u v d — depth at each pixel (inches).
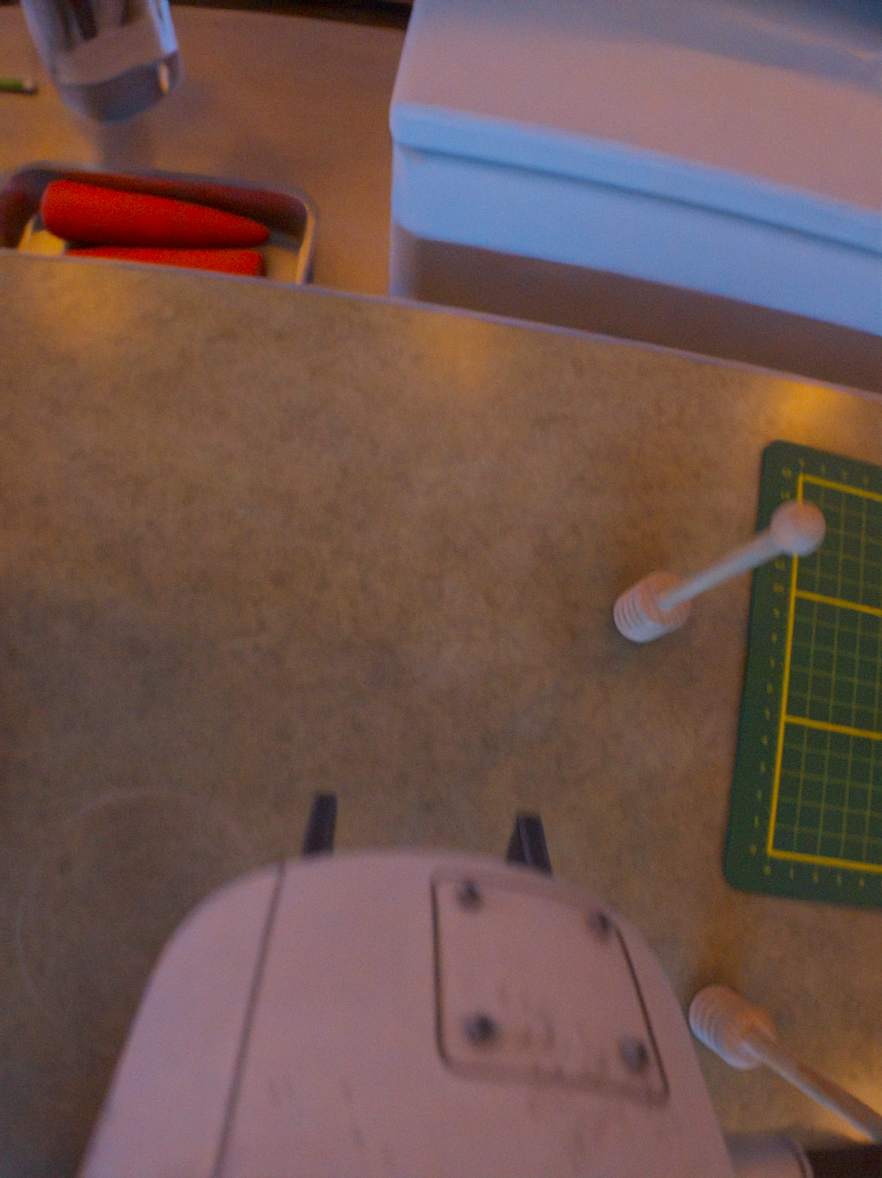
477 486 10.58
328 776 9.49
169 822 9.13
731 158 9.76
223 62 21.04
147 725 9.34
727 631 10.58
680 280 12.02
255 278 10.85
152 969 8.73
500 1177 2.18
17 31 20.58
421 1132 2.29
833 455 11.31
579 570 10.50
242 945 3.13
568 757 9.92
